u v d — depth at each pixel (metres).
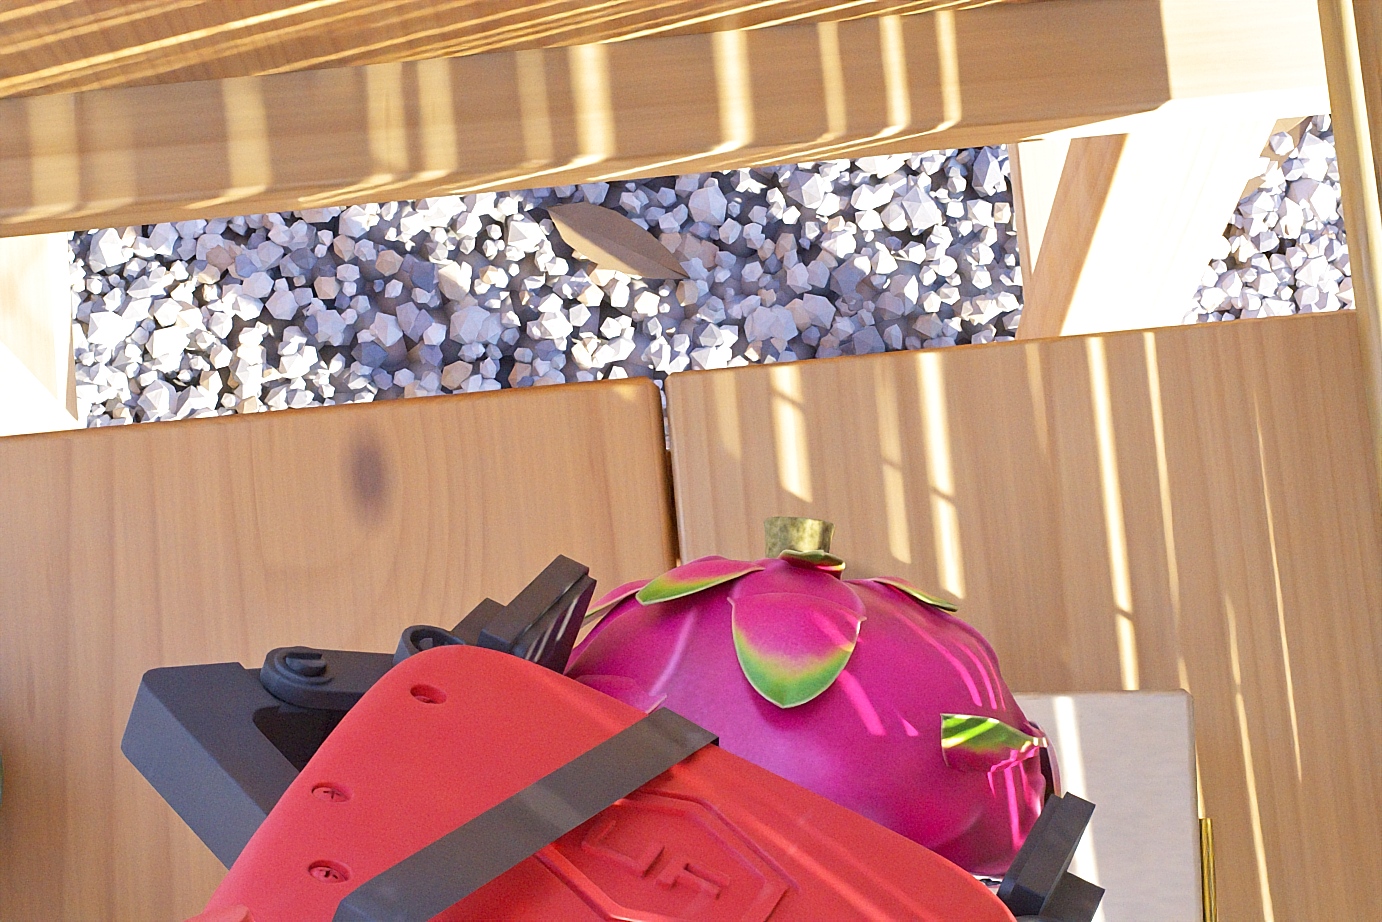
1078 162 1.215
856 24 0.988
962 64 0.986
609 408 0.951
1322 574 0.940
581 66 0.988
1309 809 0.930
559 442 0.950
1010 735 0.617
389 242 1.738
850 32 0.988
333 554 0.946
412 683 0.548
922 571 0.942
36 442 0.953
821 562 0.638
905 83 0.985
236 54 0.968
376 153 0.985
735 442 0.949
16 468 0.952
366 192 0.994
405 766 0.525
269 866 0.496
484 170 0.985
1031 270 1.550
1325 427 0.946
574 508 0.947
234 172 0.985
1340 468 0.945
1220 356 0.950
